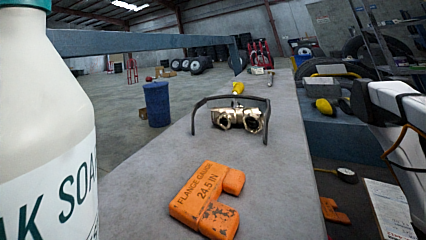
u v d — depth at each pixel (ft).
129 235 0.537
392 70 5.524
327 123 2.903
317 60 9.478
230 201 0.609
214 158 0.857
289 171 0.711
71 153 0.262
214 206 0.561
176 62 45.937
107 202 0.674
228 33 57.969
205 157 0.874
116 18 80.991
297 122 1.110
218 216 0.526
